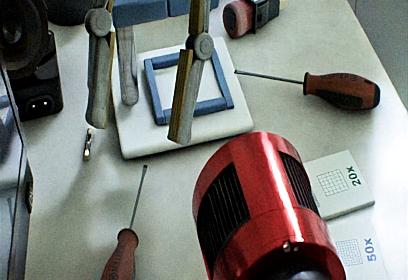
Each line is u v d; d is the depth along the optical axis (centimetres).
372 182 71.6
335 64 83.0
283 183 47.7
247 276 44.8
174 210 70.4
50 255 67.5
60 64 85.1
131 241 65.5
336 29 87.1
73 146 76.5
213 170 50.0
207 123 75.8
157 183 72.7
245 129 75.6
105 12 61.2
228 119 76.1
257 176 48.0
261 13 86.6
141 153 74.2
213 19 89.3
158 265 66.4
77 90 82.1
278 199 46.7
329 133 76.1
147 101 78.3
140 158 75.0
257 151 49.4
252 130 76.9
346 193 70.2
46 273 66.2
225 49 83.3
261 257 44.4
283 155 50.2
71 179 73.5
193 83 64.2
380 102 78.8
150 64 80.9
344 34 86.5
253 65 83.5
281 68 83.0
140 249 67.6
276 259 44.7
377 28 118.0
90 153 75.7
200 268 66.0
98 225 69.6
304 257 45.2
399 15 115.6
